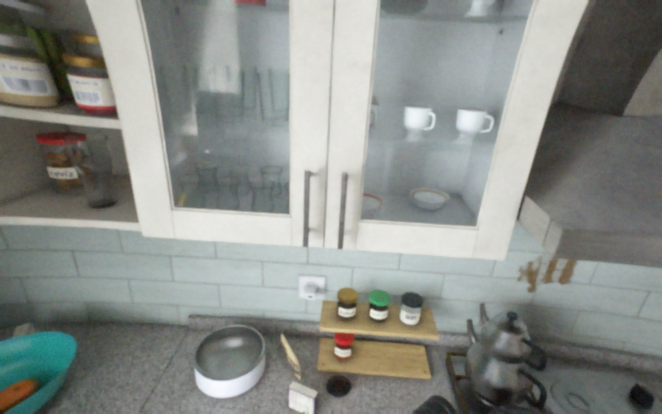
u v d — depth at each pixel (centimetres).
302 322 132.8
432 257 121.4
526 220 74.7
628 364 132.4
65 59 75.3
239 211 80.4
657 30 75.8
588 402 117.2
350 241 82.0
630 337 130.7
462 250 82.0
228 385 108.1
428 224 80.1
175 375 116.5
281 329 132.7
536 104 69.1
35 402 101.6
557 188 71.5
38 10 85.2
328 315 118.0
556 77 67.3
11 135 92.1
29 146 95.7
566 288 124.4
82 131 106.1
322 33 65.4
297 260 123.5
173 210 80.3
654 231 62.7
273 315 133.1
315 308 131.3
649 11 78.4
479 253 82.1
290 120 72.0
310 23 64.8
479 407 111.8
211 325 132.9
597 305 126.5
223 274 126.6
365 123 71.4
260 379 116.4
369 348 128.1
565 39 64.9
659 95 77.1
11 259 125.9
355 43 65.9
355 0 63.2
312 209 79.1
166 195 78.9
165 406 107.6
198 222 81.3
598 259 64.6
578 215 64.1
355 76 68.0
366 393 114.0
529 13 64.1
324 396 112.2
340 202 73.8
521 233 116.8
